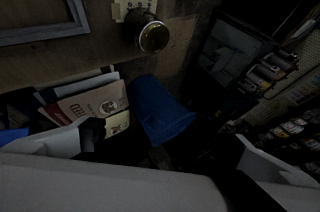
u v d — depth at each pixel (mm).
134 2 304
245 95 1721
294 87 1796
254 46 1464
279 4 1574
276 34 1366
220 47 1805
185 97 3113
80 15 258
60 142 68
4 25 221
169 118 1454
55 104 826
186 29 1636
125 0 291
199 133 3452
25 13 224
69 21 264
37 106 1296
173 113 1484
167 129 1404
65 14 253
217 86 2088
